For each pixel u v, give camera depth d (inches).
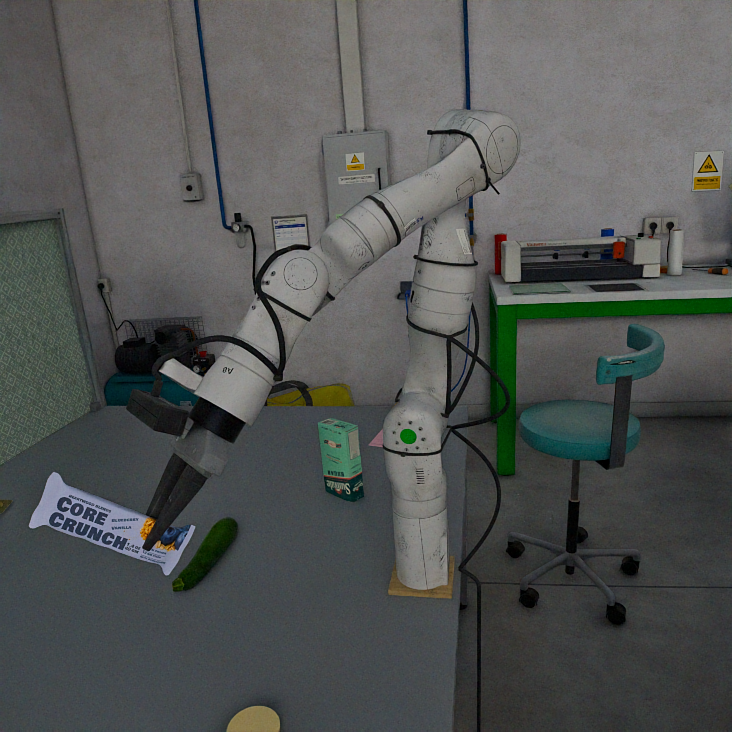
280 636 34.54
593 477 106.31
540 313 98.55
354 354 137.85
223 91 123.52
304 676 31.41
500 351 101.71
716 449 112.61
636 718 57.32
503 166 28.57
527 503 99.59
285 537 44.88
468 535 91.84
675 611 71.49
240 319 139.76
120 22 122.16
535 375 132.29
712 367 125.08
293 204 128.93
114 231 137.86
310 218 129.31
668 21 105.85
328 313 135.68
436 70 115.53
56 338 70.62
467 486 106.96
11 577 41.78
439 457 34.20
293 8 115.99
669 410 129.39
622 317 124.99
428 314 31.69
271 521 47.28
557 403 77.65
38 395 67.47
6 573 42.30
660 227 116.42
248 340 24.53
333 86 119.68
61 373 71.45
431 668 31.32
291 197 128.50
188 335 132.63
